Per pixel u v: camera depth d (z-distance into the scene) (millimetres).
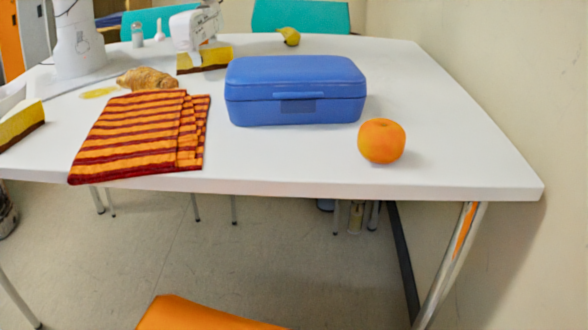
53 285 1076
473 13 647
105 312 1018
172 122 504
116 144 452
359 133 435
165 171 418
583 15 294
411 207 1165
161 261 1240
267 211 1497
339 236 1373
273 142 484
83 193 1568
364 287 1159
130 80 634
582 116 331
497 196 409
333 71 510
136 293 1104
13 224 1280
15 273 1085
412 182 408
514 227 510
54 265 1161
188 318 547
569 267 342
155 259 1246
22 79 862
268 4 1368
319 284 1175
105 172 411
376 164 440
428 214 984
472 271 657
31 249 1213
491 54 590
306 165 437
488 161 450
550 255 393
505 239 537
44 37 1829
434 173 424
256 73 499
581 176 336
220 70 754
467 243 523
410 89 671
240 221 1442
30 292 1024
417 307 973
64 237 1300
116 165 420
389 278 1188
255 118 512
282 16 1380
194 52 692
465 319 651
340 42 982
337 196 420
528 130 475
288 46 928
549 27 382
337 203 1305
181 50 655
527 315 423
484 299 583
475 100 681
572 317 310
